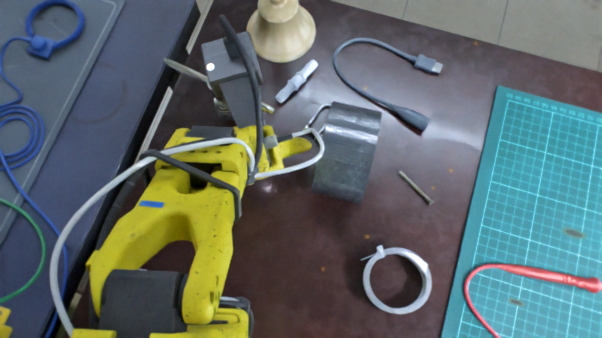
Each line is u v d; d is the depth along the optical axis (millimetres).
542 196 481
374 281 460
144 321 194
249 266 466
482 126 508
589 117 507
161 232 245
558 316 447
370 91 521
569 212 476
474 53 534
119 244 220
